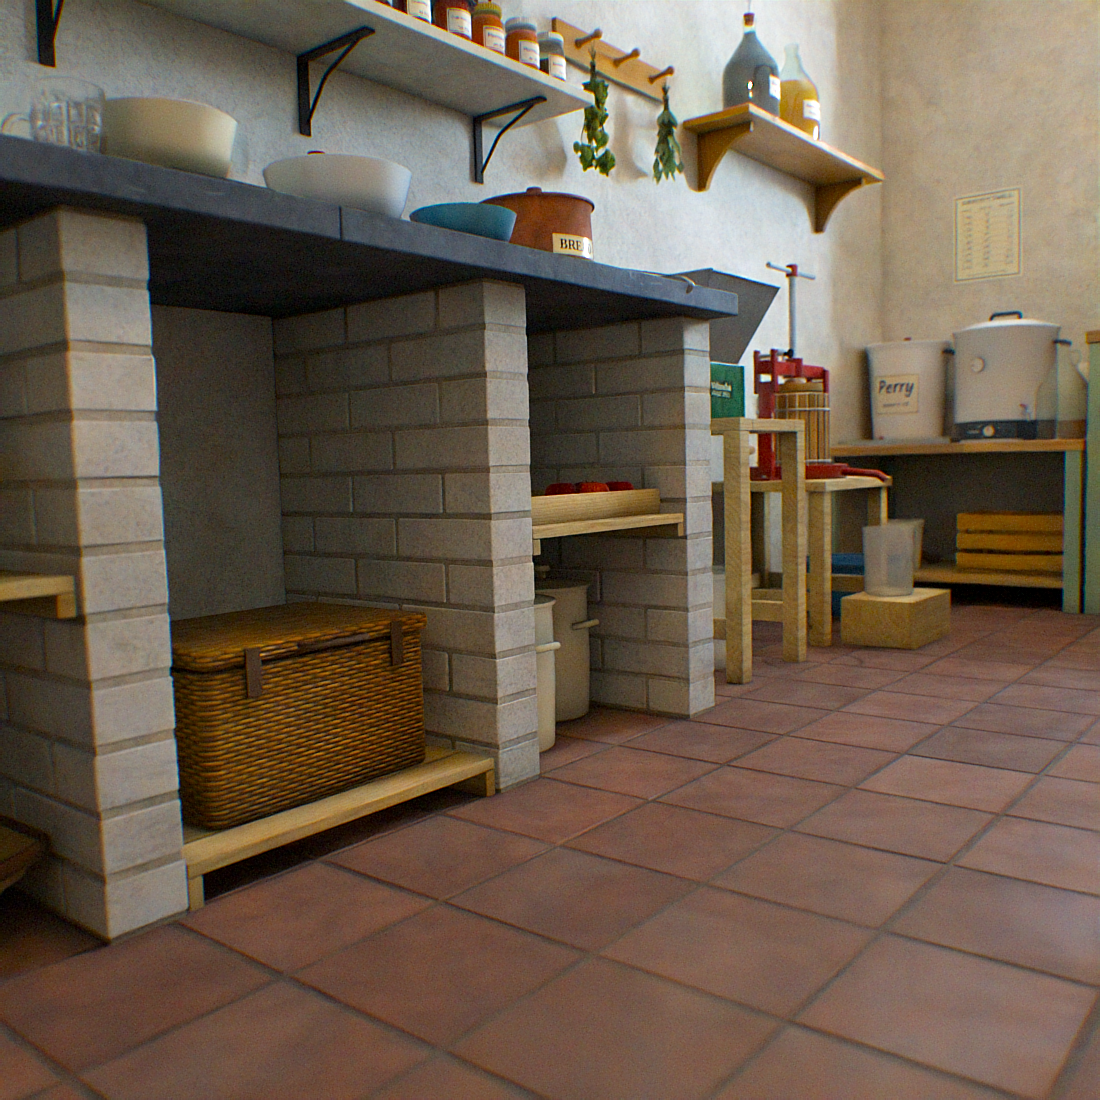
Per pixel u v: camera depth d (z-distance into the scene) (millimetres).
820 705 2183
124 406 1139
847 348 3967
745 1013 974
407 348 1697
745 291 2513
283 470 1938
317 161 1364
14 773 1262
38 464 1148
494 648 1635
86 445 1107
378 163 1389
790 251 3568
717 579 2550
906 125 4096
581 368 2196
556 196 2092
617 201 2768
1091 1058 877
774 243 3474
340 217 1300
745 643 2409
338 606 1710
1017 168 3850
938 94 4007
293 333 1885
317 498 1880
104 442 1123
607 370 2154
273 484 1946
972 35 3906
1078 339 3772
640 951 1105
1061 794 1565
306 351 1871
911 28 4048
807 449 2996
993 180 3908
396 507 1748
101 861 1139
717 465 3227
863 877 1282
